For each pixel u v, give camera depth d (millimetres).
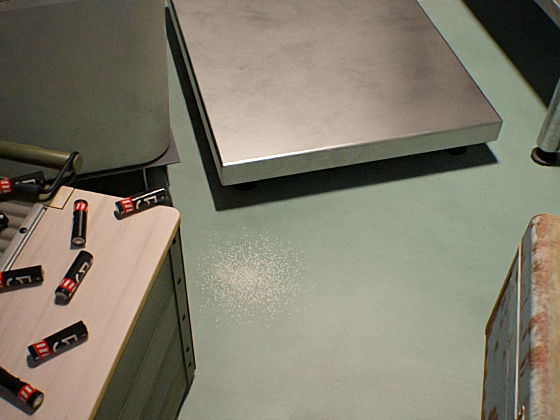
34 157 778
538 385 690
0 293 663
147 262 690
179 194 1167
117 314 650
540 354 712
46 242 704
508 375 797
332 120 1157
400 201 1166
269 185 1185
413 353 980
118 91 954
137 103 978
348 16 1355
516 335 798
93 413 592
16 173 1013
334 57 1269
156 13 898
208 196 1166
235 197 1165
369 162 1225
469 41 1466
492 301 1039
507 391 796
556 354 710
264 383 946
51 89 923
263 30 1320
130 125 1003
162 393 810
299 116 1162
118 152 1035
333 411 921
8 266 684
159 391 795
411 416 918
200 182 1186
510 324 841
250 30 1319
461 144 1181
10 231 715
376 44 1297
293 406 925
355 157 1141
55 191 753
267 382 947
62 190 751
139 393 722
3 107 924
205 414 915
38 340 631
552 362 704
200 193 1170
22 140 972
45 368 612
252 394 935
